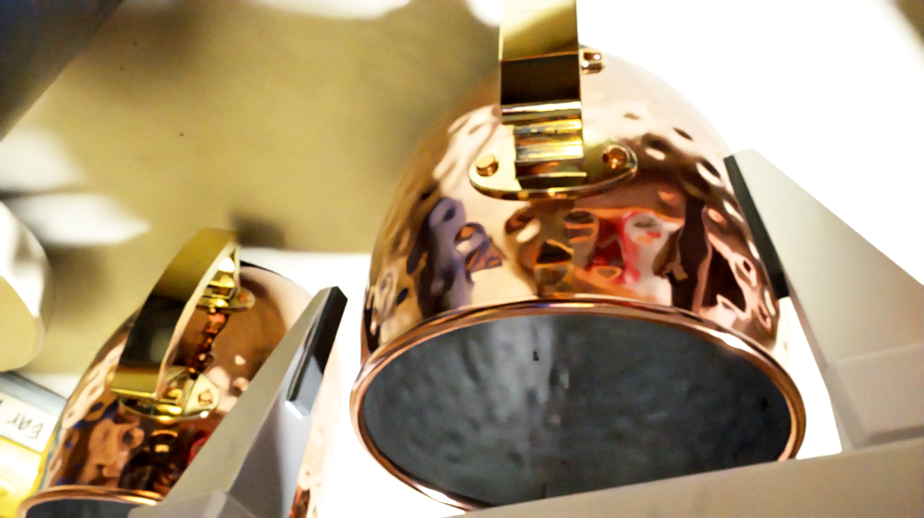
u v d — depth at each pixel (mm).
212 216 231
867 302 76
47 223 243
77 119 206
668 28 165
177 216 233
